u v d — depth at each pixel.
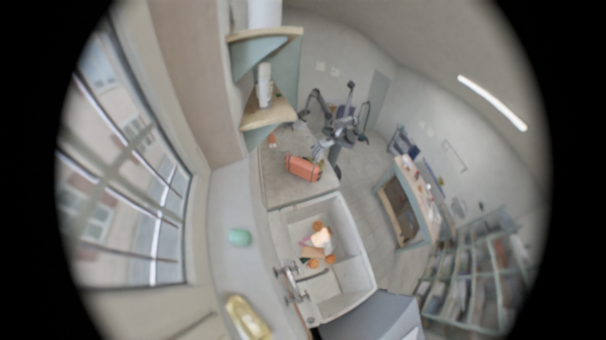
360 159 2.381
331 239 0.933
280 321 0.125
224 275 0.176
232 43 0.118
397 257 1.140
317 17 0.569
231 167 0.393
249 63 0.209
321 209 0.975
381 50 1.025
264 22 0.094
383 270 1.059
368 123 3.113
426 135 1.398
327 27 0.746
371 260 1.204
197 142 0.252
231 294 0.146
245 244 0.233
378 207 1.739
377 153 2.627
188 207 0.178
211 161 0.346
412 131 1.856
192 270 0.093
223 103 0.221
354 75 1.709
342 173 2.101
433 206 0.736
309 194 0.816
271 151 1.023
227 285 0.160
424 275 0.624
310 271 0.755
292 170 0.804
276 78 0.948
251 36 0.118
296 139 1.142
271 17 0.087
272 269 0.347
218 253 0.211
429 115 1.100
